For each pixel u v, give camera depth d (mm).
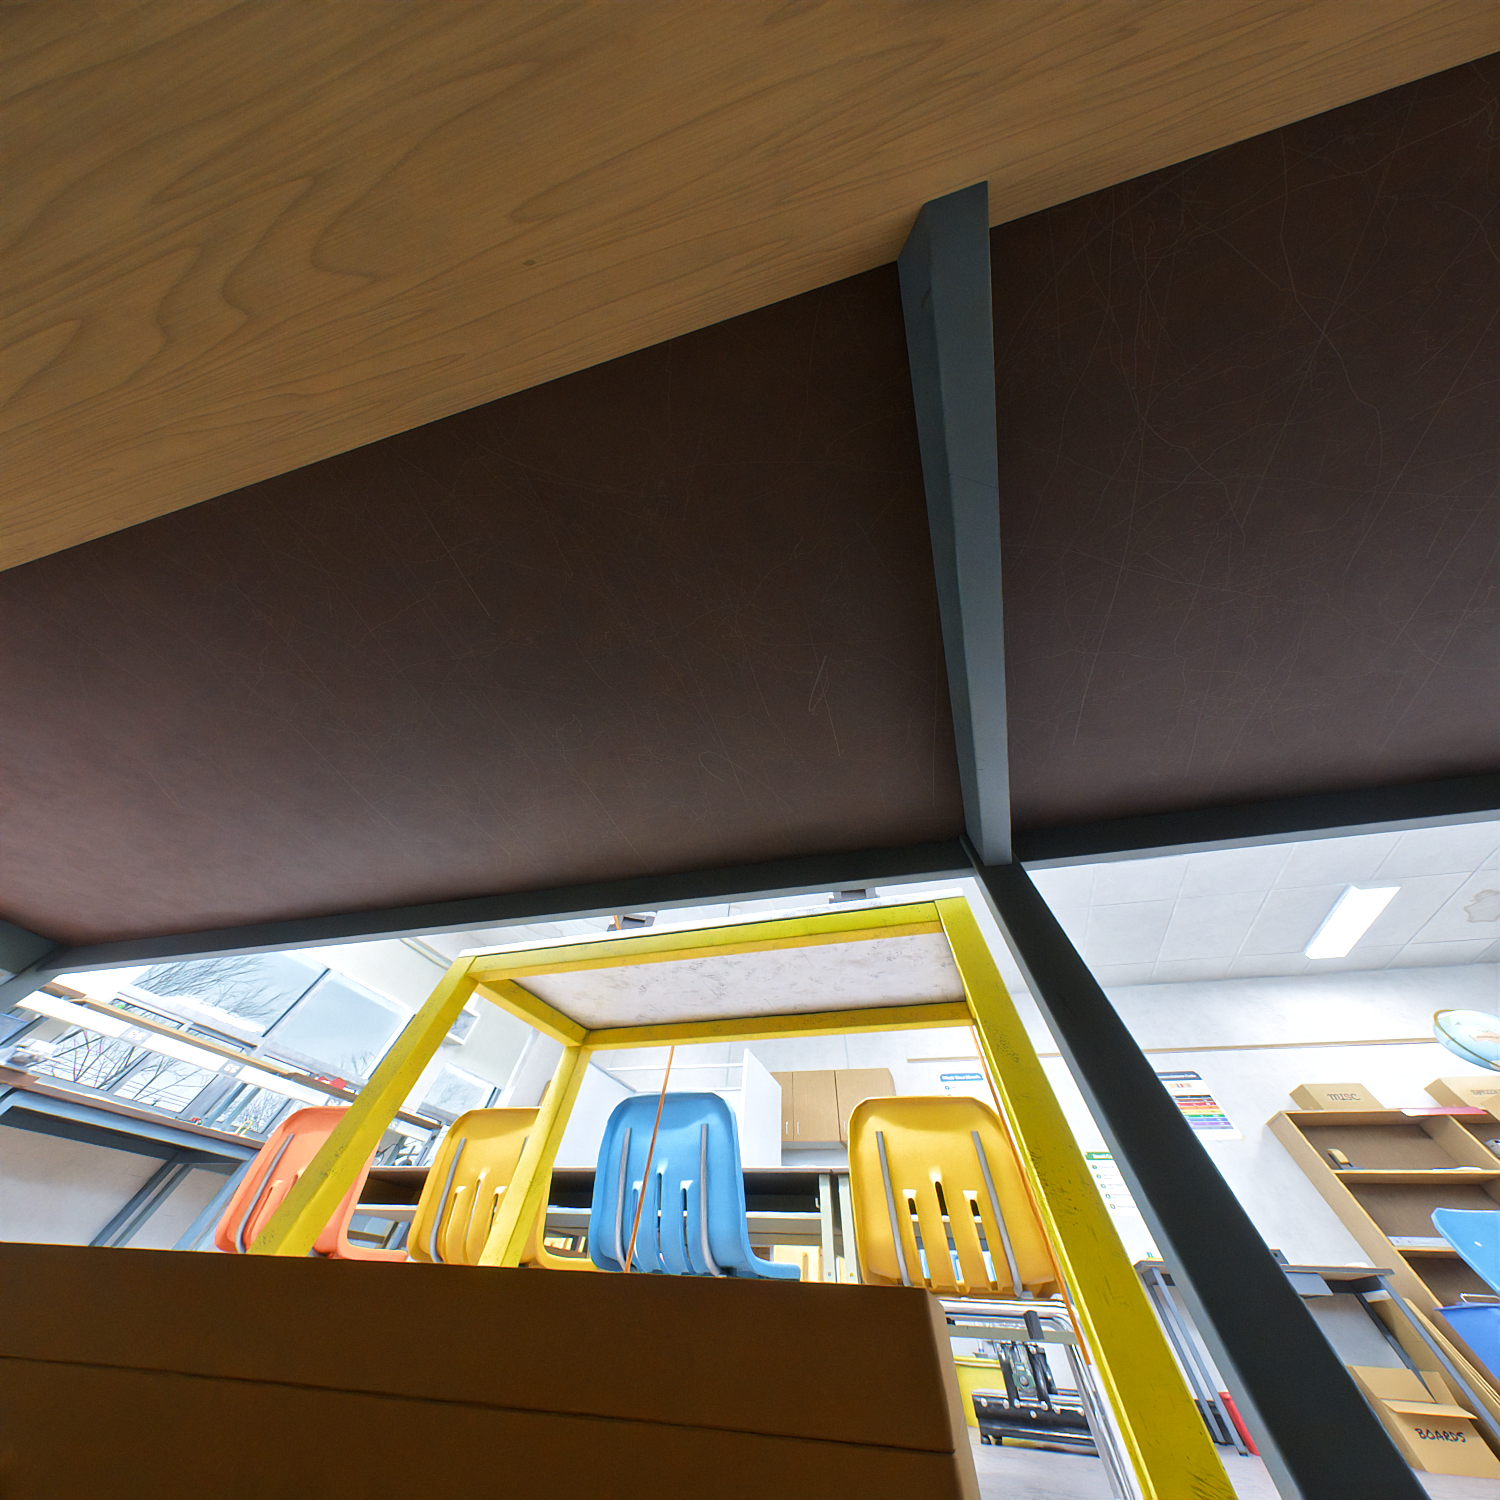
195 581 376
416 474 321
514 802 524
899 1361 130
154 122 94
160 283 134
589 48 102
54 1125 2274
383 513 338
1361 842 3405
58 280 125
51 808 565
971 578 296
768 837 544
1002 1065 427
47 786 540
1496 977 4230
